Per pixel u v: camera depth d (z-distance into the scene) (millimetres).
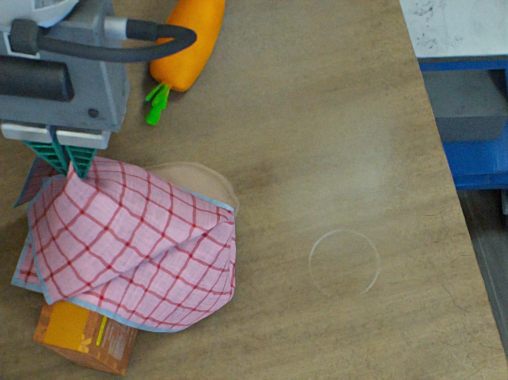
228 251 799
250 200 876
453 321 869
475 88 1433
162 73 854
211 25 862
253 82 893
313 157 885
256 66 895
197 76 871
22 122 624
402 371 859
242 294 862
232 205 874
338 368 857
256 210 874
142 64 890
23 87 573
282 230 873
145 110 883
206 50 864
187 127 883
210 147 881
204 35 858
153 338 852
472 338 867
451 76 1434
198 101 887
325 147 887
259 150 883
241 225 872
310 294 865
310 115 891
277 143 885
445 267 876
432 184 887
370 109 895
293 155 884
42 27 538
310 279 867
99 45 559
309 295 865
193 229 739
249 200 876
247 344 856
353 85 898
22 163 870
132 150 877
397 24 909
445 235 880
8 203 863
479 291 874
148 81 887
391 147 890
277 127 887
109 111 603
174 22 855
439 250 878
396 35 907
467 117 1430
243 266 866
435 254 877
